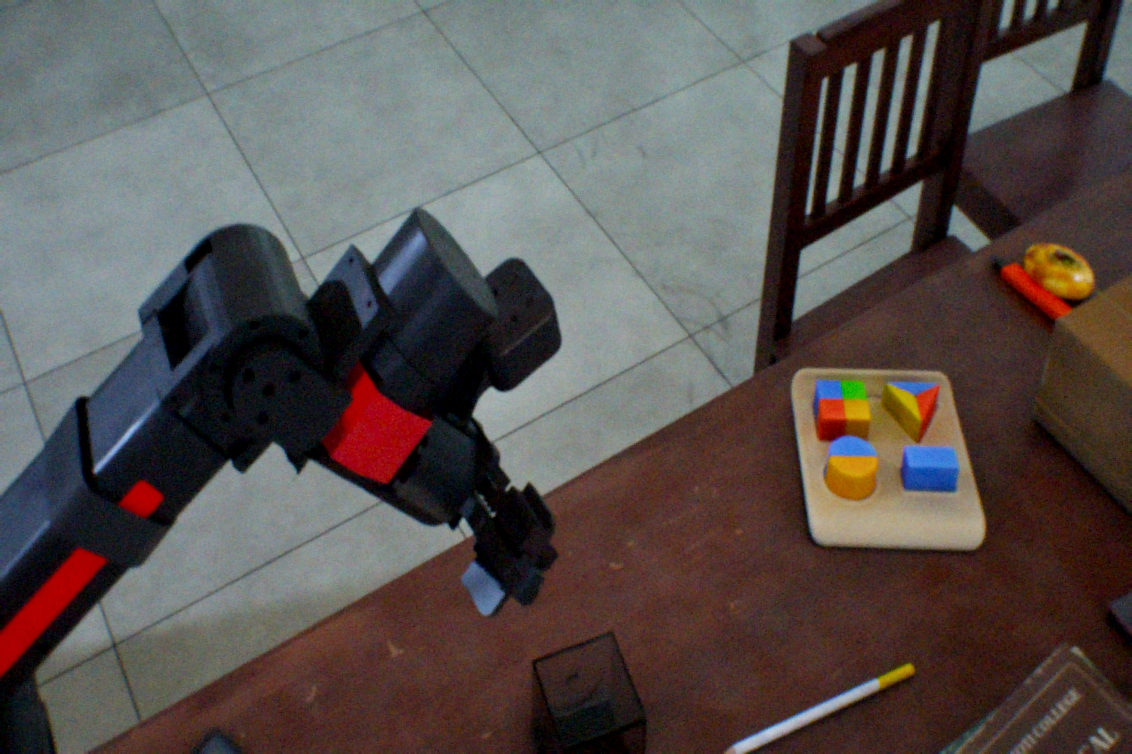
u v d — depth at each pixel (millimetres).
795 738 1150
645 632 1222
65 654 2153
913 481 1296
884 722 1159
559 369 2558
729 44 3275
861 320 1486
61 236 2832
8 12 3410
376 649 1213
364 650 1213
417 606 1244
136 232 2837
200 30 3345
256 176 2958
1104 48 2309
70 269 2763
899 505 1288
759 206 2869
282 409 621
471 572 750
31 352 2605
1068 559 1270
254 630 2179
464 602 1246
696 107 3106
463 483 729
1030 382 1421
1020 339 1463
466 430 729
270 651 1213
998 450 1360
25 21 3382
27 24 3372
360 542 2293
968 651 1205
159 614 2202
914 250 2093
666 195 2897
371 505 2346
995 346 1457
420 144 3027
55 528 617
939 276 1532
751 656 1204
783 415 1394
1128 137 2236
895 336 1469
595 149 3007
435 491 716
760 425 1386
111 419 626
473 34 3318
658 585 1256
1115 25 2292
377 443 665
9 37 3334
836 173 2940
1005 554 1274
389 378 651
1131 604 1218
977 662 1197
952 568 1264
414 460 699
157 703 2093
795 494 1325
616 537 1293
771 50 3256
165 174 2966
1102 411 1294
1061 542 1283
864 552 1278
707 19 3350
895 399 1363
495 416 2480
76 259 2783
